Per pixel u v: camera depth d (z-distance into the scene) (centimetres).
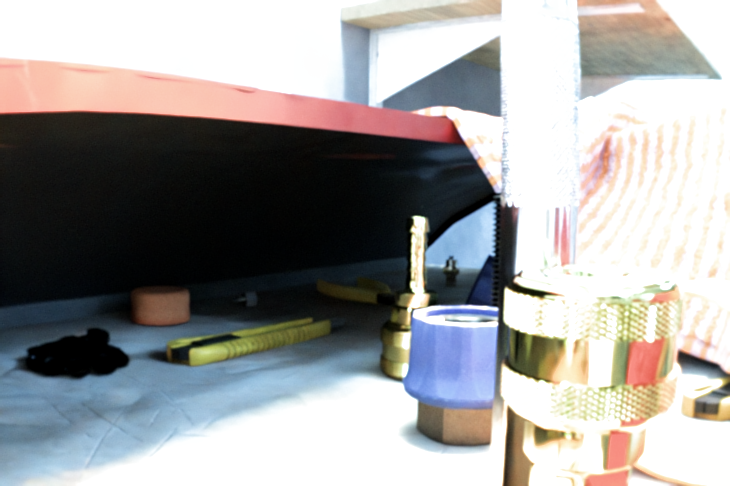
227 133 35.0
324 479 21.1
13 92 13.6
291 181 51.4
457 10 73.8
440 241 101.0
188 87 20.9
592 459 11.3
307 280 65.6
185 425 25.6
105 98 17.3
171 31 60.6
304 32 75.2
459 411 24.0
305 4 74.9
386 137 43.2
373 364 35.8
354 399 29.7
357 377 33.3
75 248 43.0
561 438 11.5
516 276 12.3
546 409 11.2
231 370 33.9
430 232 78.4
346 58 81.4
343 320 44.3
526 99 14.0
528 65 13.9
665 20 70.4
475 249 109.9
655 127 39.2
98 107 17.1
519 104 14.1
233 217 52.2
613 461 11.3
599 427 10.8
